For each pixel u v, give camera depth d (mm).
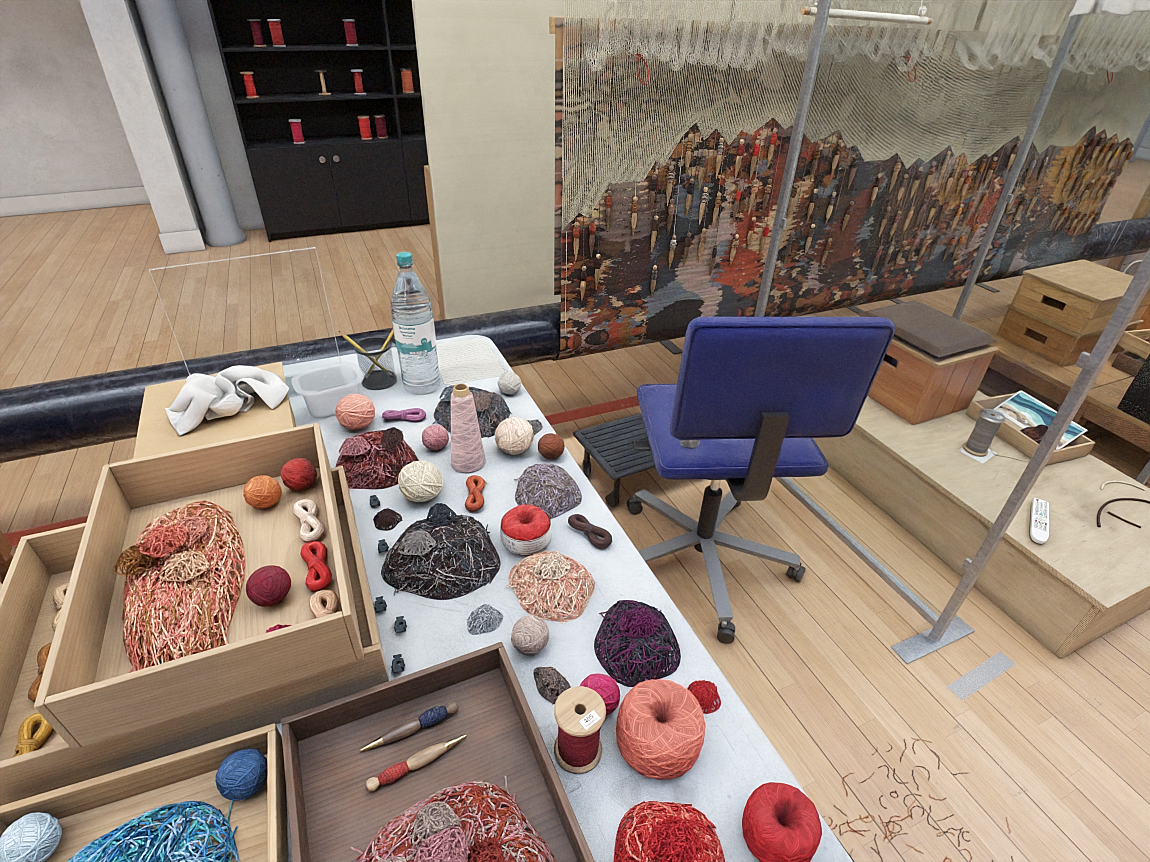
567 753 720
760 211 2188
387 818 683
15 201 4771
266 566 807
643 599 953
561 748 726
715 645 1754
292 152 4159
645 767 709
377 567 990
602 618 922
